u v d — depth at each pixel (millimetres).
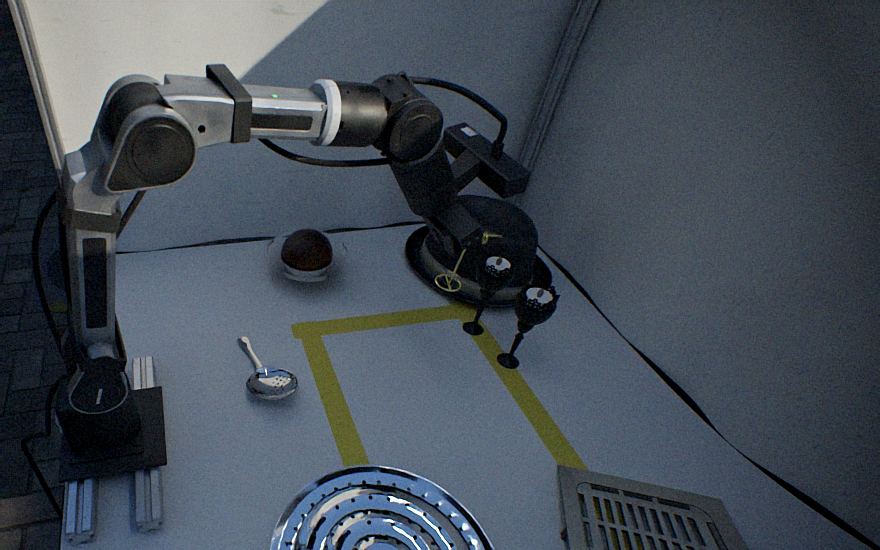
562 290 990
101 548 633
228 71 471
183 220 1031
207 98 436
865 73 629
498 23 891
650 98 814
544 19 901
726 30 728
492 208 978
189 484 693
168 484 693
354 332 901
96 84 836
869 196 630
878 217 627
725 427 759
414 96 511
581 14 885
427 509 657
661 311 830
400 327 912
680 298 798
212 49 837
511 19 889
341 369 840
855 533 1041
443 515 653
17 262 2409
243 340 874
